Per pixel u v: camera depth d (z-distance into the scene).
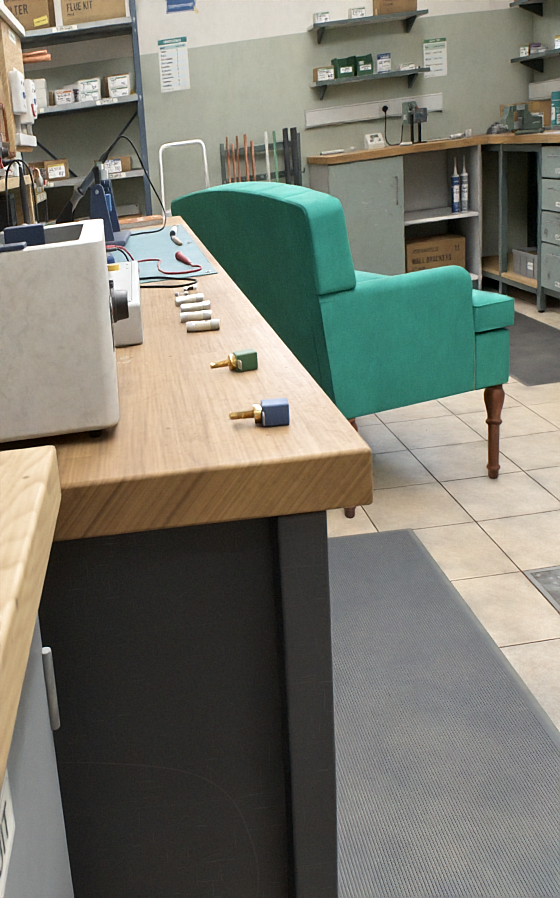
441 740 1.544
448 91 5.513
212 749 0.589
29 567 0.328
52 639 0.572
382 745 1.557
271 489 0.506
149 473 0.508
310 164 5.563
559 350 3.848
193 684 0.578
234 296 1.053
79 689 0.580
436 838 1.325
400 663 1.788
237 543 0.555
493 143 4.936
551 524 2.284
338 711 1.667
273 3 5.413
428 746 1.536
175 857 0.610
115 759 0.592
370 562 2.221
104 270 0.553
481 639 1.825
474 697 1.645
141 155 5.607
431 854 1.296
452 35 5.437
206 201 2.921
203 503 0.509
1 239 0.721
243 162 5.631
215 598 0.564
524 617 1.886
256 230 2.587
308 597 0.526
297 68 5.498
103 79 5.529
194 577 0.561
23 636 0.302
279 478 0.505
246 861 0.610
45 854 0.412
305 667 0.536
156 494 0.508
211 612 0.566
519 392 3.377
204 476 0.505
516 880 1.222
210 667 0.575
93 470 0.524
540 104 5.118
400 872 1.273
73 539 0.556
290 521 0.515
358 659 1.822
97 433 0.586
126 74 5.290
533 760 1.452
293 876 0.579
